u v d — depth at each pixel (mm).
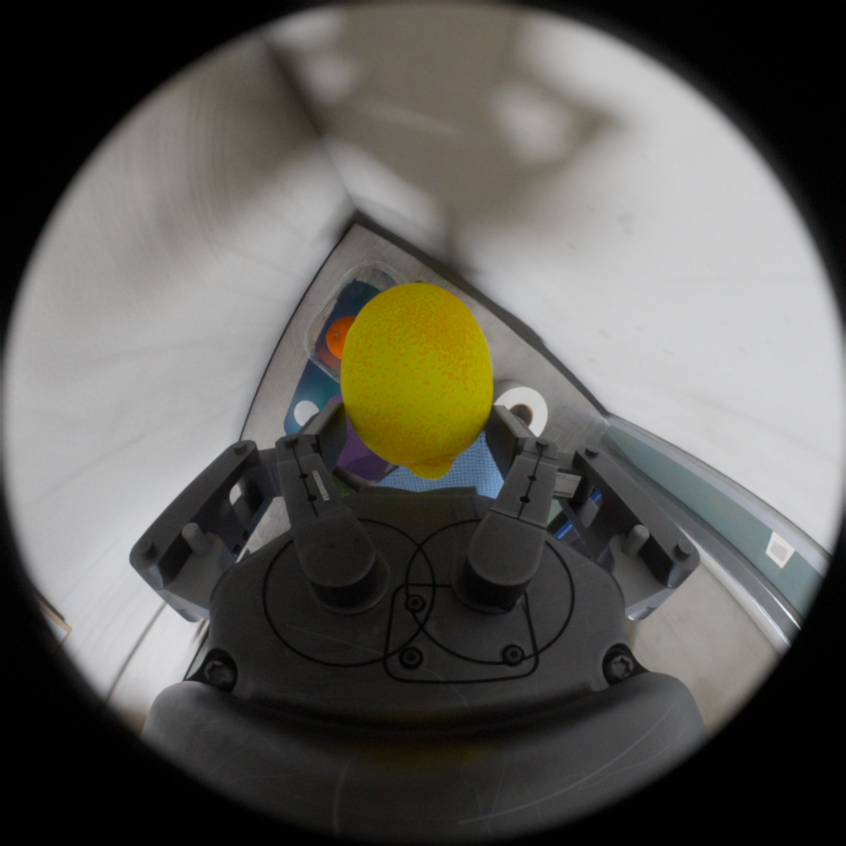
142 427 145
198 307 153
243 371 294
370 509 56
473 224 175
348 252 304
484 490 389
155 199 55
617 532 56
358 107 78
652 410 234
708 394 118
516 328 388
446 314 97
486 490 388
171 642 297
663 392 181
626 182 54
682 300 84
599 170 59
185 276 119
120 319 81
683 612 878
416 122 82
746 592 284
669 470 606
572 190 80
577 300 179
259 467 74
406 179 153
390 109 76
